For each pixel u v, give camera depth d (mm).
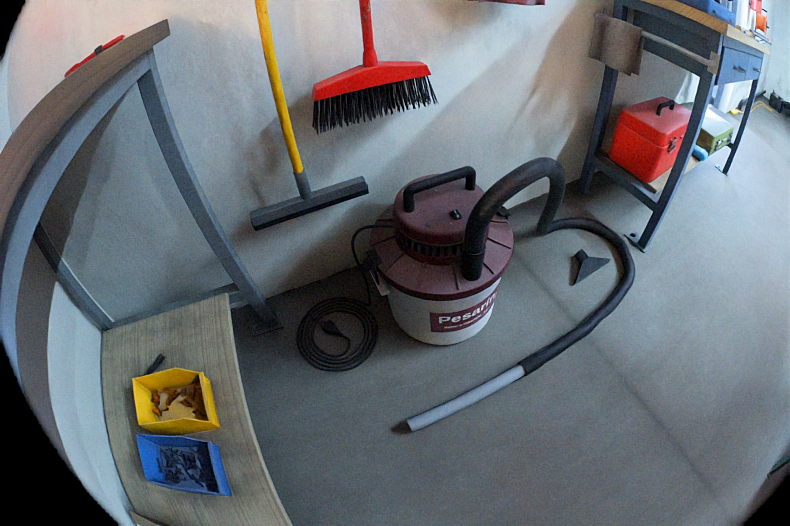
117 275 622
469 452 614
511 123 1004
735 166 1492
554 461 570
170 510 219
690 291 894
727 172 1412
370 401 721
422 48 733
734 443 407
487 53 817
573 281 985
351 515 473
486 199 559
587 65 1006
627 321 851
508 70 880
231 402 499
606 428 612
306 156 760
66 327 377
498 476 558
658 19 762
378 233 767
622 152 1059
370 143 823
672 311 849
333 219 906
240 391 523
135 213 587
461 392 740
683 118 987
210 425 427
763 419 402
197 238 723
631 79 1166
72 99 130
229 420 466
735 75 739
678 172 842
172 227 667
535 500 493
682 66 759
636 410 631
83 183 455
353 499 510
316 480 540
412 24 685
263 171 725
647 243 1038
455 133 929
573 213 1224
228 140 639
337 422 671
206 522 245
